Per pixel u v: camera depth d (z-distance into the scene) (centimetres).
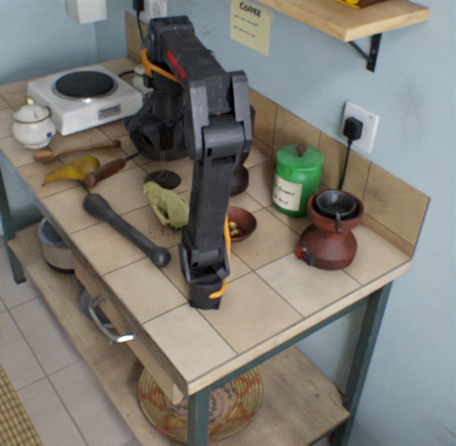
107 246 122.7
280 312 110.0
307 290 114.8
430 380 132.0
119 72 189.2
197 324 106.9
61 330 198.4
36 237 204.4
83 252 120.9
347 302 116.3
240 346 103.3
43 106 160.2
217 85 84.1
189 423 112.3
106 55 213.8
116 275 116.0
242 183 137.9
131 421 149.8
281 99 141.8
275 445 146.1
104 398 178.2
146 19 181.7
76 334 171.3
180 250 105.8
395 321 134.9
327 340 159.6
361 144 124.0
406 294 129.2
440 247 117.0
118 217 124.7
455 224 112.2
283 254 122.9
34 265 193.4
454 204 110.8
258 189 141.0
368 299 140.1
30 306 206.3
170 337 104.2
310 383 161.1
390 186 121.5
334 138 131.1
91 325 174.2
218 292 107.3
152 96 108.0
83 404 176.3
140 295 112.0
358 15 96.8
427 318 126.4
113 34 203.6
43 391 179.3
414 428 142.1
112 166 131.5
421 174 114.8
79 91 159.5
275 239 126.6
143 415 151.3
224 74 83.7
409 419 142.5
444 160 109.4
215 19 152.7
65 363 187.8
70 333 171.5
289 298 112.9
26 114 146.1
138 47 190.4
